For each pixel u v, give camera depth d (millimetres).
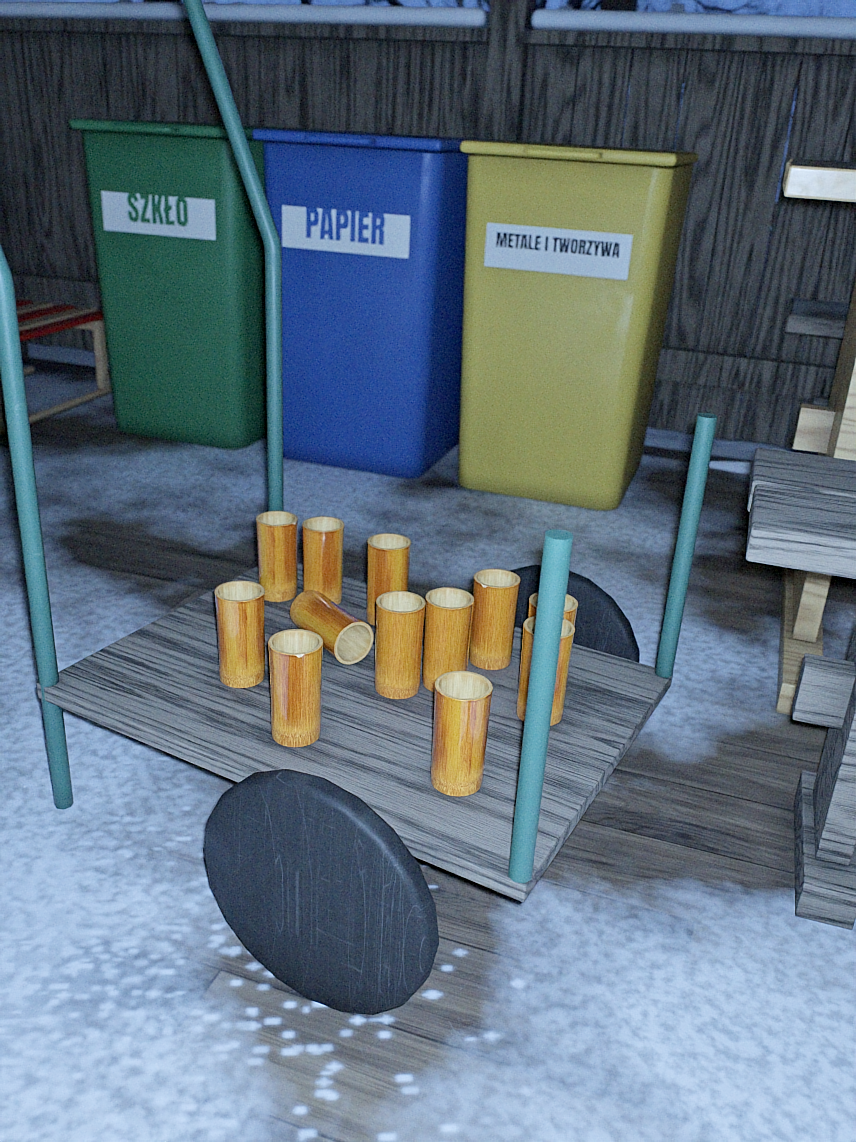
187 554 1894
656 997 976
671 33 2243
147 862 1115
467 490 2306
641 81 2345
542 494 2251
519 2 2326
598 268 2011
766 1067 907
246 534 1999
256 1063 885
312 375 2325
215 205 2236
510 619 1168
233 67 2654
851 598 1865
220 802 912
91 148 2281
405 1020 936
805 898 1074
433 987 974
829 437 1604
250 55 2627
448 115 2520
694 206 2407
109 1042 897
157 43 2700
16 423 981
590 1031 935
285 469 2375
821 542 897
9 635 1571
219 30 2580
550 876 1128
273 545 1291
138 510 2088
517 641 1259
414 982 863
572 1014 952
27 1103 836
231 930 1029
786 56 2227
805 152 2287
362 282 2193
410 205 2089
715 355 2492
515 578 1173
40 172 2968
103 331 2833
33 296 3105
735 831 1218
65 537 1939
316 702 1014
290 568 1314
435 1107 854
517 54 2370
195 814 1196
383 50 2511
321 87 2599
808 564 908
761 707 1489
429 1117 845
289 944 923
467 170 2218
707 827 1223
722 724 1440
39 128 2914
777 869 1158
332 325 2258
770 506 964
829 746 1148
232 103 1228
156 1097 847
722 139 2332
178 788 1240
